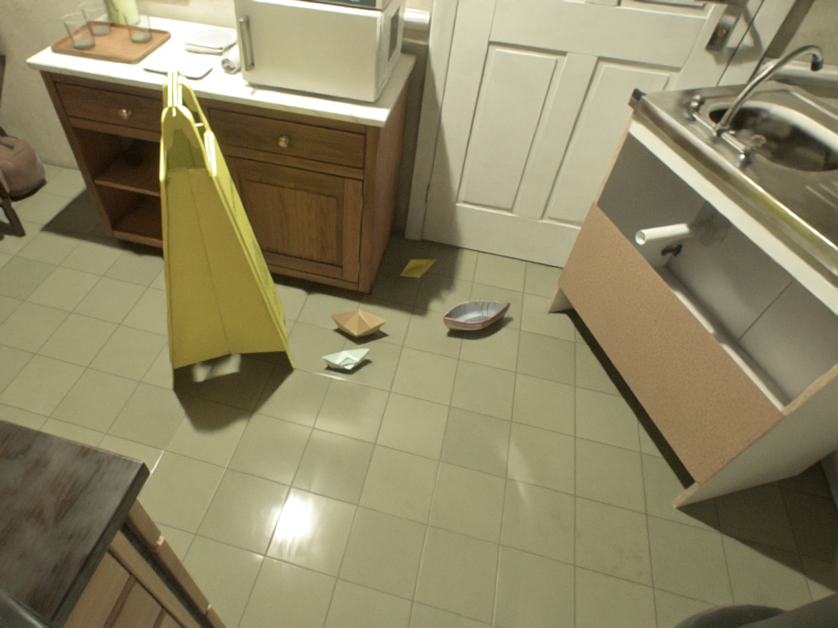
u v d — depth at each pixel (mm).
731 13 1448
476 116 1854
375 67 1412
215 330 1643
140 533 679
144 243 2135
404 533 1467
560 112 1762
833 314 1456
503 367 1865
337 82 1468
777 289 1598
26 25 2069
